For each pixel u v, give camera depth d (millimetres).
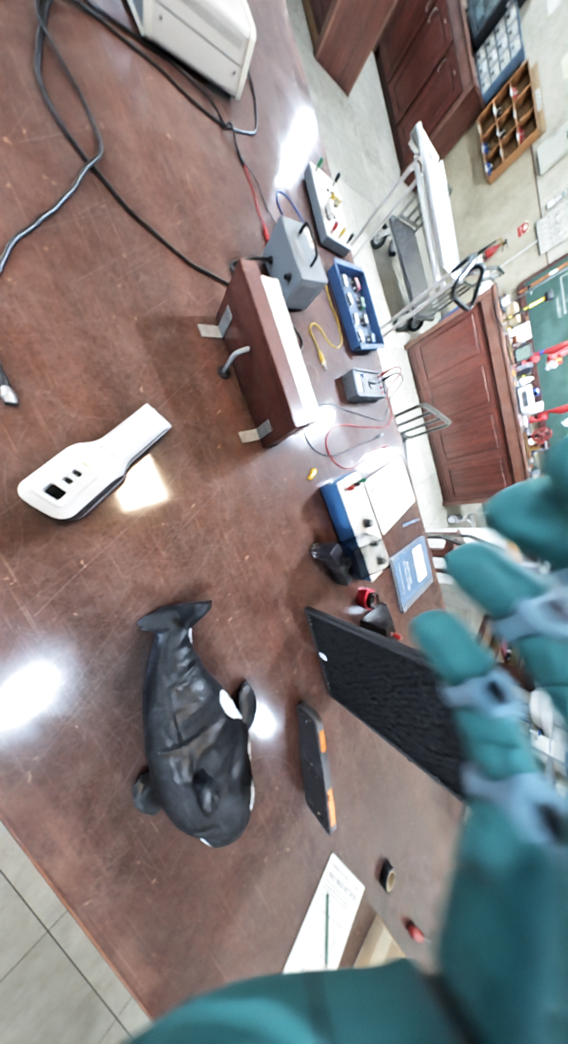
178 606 363
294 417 416
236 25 451
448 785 367
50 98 345
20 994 812
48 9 350
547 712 2551
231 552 458
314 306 662
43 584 302
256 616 479
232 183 528
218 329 476
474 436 2804
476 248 3393
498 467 2742
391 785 701
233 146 537
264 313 394
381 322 2700
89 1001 908
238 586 461
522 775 57
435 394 2941
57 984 864
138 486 373
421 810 787
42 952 848
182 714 314
